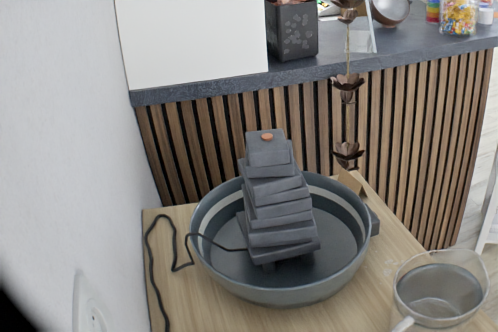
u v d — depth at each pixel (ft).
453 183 4.556
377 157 3.944
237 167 3.317
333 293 1.541
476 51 4.125
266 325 1.392
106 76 1.972
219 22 2.834
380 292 1.621
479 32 4.132
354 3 2.970
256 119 3.274
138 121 2.836
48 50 1.053
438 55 3.726
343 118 3.635
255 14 2.934
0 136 0.596
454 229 4.931
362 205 1.933
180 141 2.993
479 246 4.788
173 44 2.725
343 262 1.809
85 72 1.522
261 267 1.746
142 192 2.326
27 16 0.880
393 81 3.757
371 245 1.964
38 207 0.700
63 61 1.212
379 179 3.996
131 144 2.369
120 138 2.050
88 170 1.264
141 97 2.675
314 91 3.433
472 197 6.173
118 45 2.502
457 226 4.926
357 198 1.991
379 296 1.595
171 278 1.595
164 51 2.708
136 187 2.168
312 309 1.512
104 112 1.775
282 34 3.189
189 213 2.140
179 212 2.135
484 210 5.381
